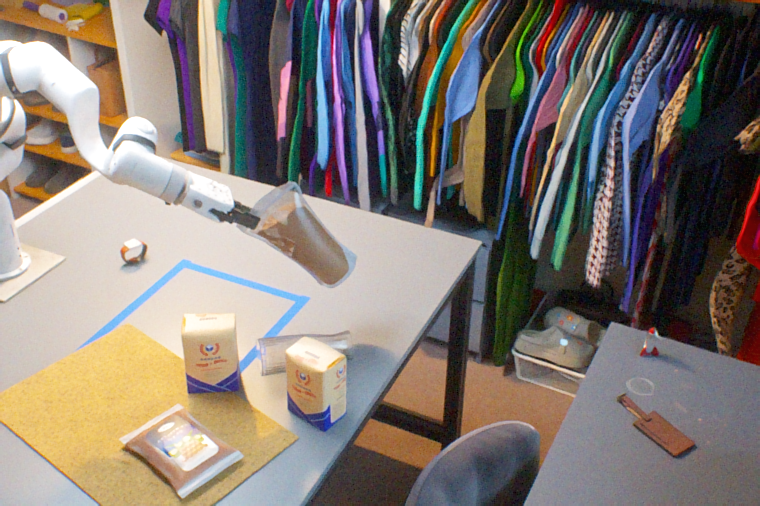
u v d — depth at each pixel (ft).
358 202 10.926
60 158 13.365
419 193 9.711
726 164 8.341
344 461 9.856
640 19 9.011
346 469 9.763
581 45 8.429
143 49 11.603
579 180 9.130
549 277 11.860
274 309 7.211
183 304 7.248
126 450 5.934
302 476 5.783
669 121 8.231
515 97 9.044
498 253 10.644
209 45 10.279
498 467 6.738
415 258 7.846
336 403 6.075
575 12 8.719
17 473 5.797
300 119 9.969
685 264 9.156
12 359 6.683
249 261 7.764
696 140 8.274
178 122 12.610
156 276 7.559
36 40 13.238
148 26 11.581
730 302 8.912
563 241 9.146
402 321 7.111
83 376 6.515
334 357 5.942
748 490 6.465
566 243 9.179
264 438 6.030
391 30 9.285
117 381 6.474
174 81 12.309
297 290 7.428
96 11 12.416
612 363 7.536
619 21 8.646
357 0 9.088
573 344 10.608
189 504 5.575
